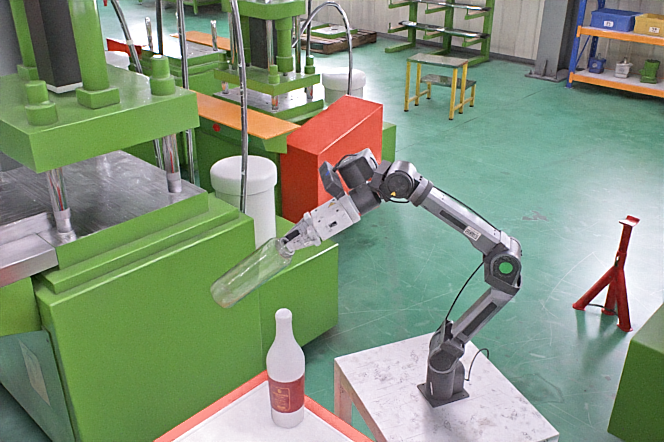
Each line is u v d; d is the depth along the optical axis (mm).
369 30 9421
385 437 1438
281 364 1365
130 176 2497
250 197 2780
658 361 2273
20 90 2241
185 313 2353
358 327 3223
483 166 5051
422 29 8519
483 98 6642
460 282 3585
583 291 3504
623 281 3197
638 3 6834
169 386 2410
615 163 5098
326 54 8340
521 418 1489
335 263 2970
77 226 2133
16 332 2002
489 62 7969
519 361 2992
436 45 8717
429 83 6292
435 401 1531
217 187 2778
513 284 1340
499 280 1340
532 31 7750
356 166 1327
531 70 7343
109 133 2030
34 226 2080
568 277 3628
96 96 2046
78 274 2028
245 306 2575
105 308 2093
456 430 1456
